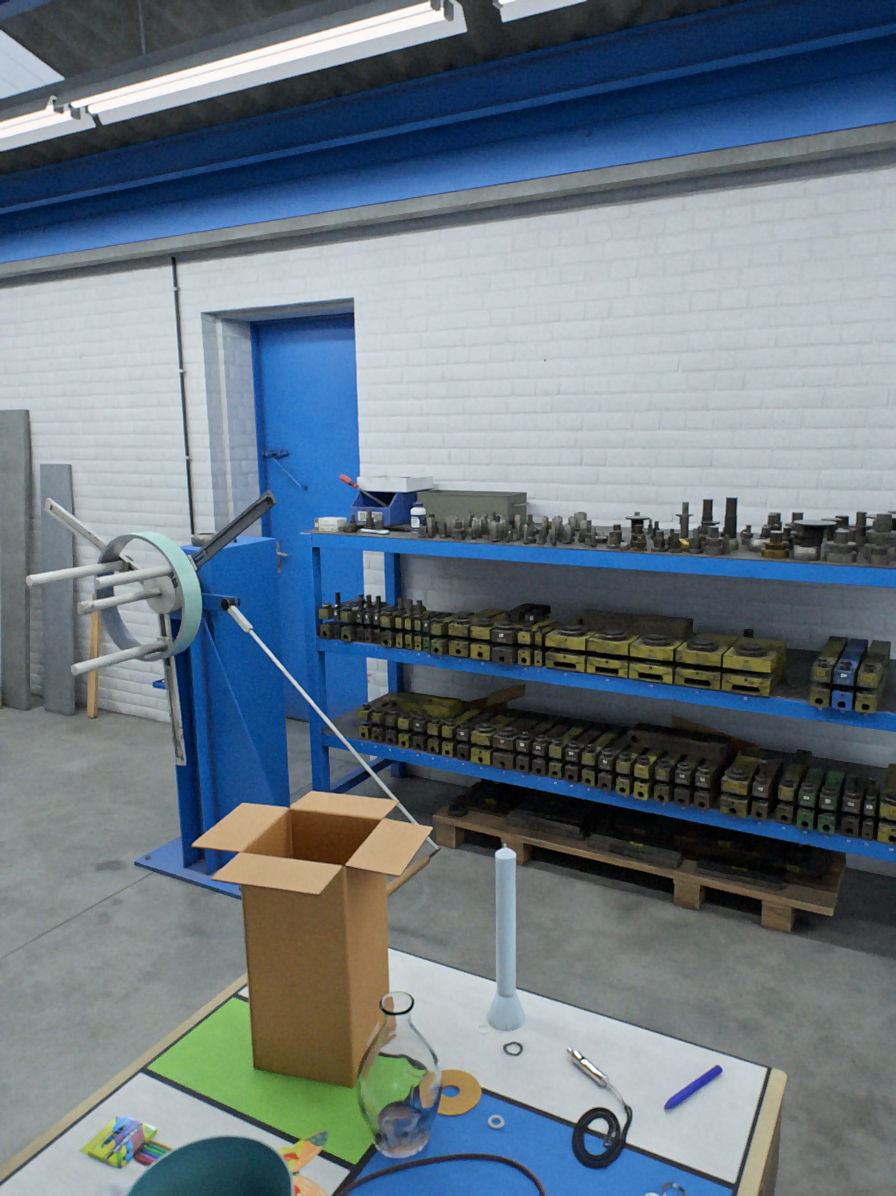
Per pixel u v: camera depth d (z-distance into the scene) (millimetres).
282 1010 1269
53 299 5315
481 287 3949
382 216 3896
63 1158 1149
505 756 3491
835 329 3285
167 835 3985
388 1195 1087
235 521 3078
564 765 3415
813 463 3403
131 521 5322
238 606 3371
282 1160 990
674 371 3601
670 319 3571
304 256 4382
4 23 3518
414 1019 1405
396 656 3678
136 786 4531
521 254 3830
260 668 3709
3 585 5781
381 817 1340
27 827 4085
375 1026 1335
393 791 4422
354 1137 1175
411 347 4176
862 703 2773
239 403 5046
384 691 4612
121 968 3013
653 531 3409
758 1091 1245
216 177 4302
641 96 3279
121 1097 1252
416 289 4109
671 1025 2690
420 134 3739
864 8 2713
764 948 3072
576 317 3760
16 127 3395
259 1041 1291
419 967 1539
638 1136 1170
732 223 3395
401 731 3805
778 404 3428
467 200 3687
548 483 3959
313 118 3730
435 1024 1393
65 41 3585
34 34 3590
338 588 5153
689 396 3588
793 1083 2449
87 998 2858
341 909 1208
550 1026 1385
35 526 5779
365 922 1277
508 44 3302
